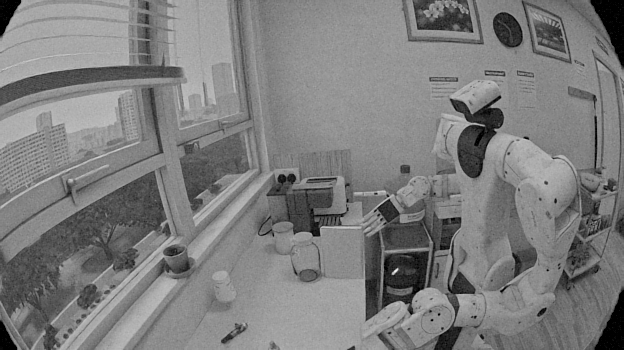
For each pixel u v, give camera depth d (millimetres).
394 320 487
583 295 1133
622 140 1180
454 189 886
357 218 1487
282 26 1647
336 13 1568
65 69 328
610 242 1378
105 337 456
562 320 1090
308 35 1644
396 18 1514
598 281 1092
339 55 1656
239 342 736
